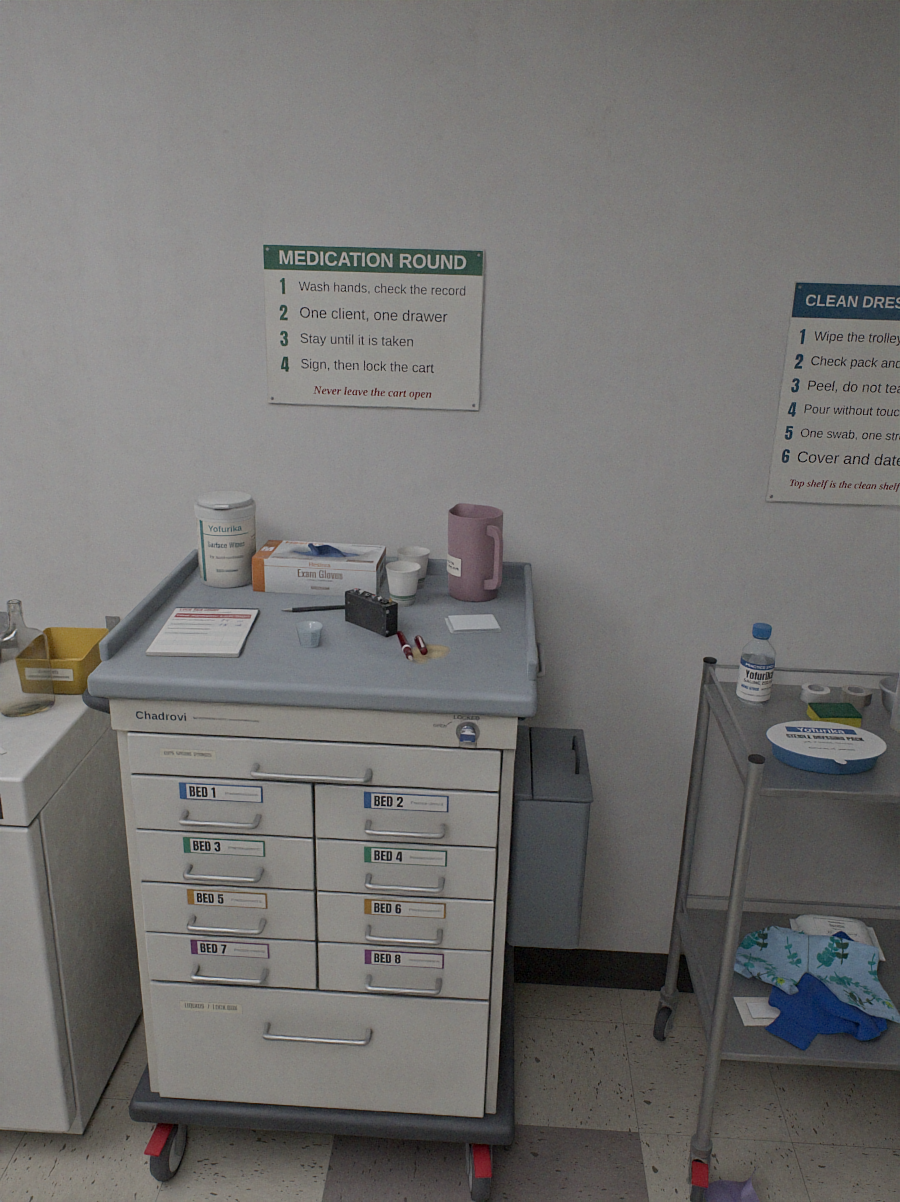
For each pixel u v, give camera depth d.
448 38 1.798
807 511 2.048
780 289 1.909
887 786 1.656
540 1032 2.309
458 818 1.639
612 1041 2.289
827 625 2.127
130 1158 1.969
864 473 2.009
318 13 1.796
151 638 1.722
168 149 1.885
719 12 1.763
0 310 2.000
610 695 2.207
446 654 1.687
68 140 1.889
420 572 1.982
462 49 1.803
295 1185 1.923
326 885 1.695
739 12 1.761
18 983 1.795
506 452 2.041
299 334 1.978
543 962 2.447
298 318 1.968
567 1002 2.402
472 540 1.886
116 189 1.913
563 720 2.233
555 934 1.807
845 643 2.138
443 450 2.046
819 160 1.832
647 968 2.437
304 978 1.762
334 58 1.819
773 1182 1.956
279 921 1.725
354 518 2.104
